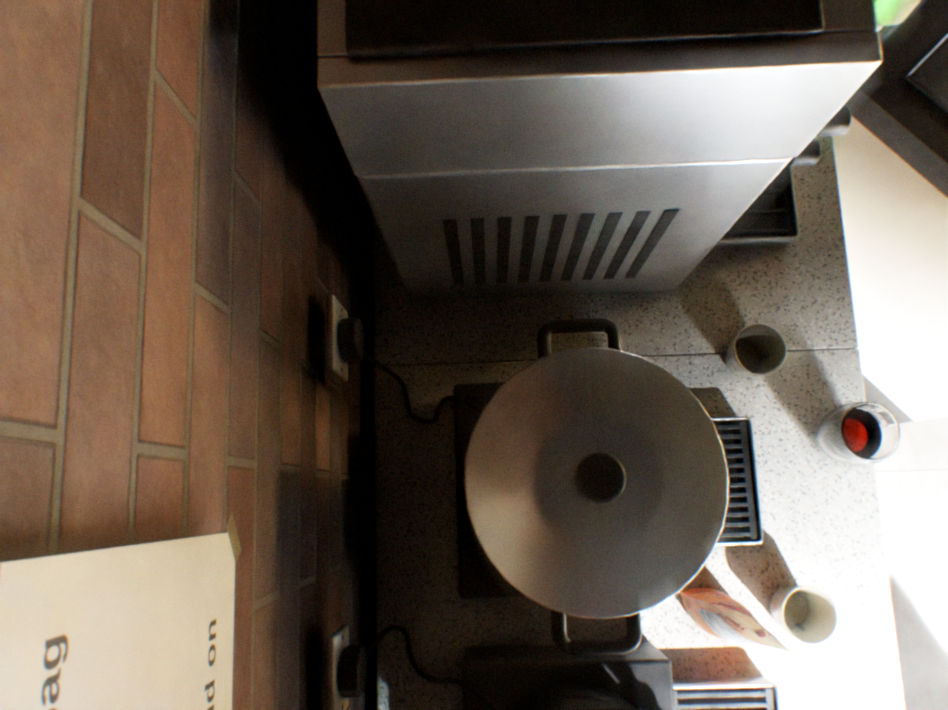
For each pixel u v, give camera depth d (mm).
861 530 1128
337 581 966
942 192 1266
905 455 2023
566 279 1080
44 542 338
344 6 573
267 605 665
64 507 355
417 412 1180
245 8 665
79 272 375
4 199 318
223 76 601
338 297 1042
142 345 441
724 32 548
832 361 1174
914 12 1262
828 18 559
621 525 661
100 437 390
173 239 491
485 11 556
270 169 726
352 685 799
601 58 559
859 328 1773
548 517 665
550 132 643
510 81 562
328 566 917
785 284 1198
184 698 421
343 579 1005
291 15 832
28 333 332
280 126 769
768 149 689
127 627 359
